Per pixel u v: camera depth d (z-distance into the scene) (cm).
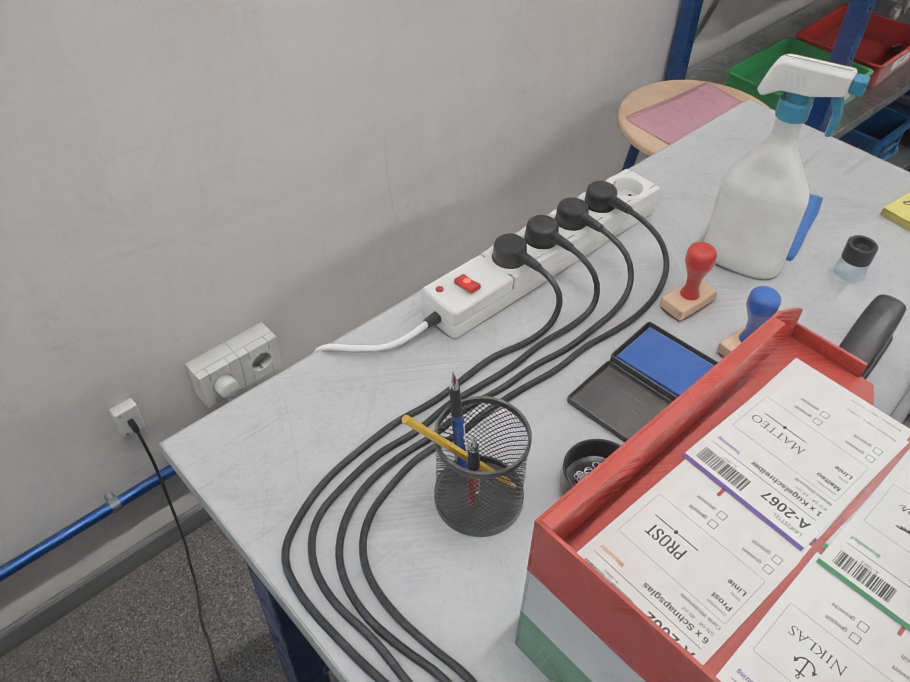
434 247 170.4
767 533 57.2
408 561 69.6
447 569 69.1
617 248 99.5
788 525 57.5
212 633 151.0
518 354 86.8
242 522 72.0
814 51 195.1
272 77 119.7
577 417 80.9
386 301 169.4
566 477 72.2
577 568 49.6
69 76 99.5
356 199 146.3
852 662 50.8
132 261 120.7
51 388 123.4
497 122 161.8
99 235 114.5
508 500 73.7
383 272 163.3
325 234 145.8
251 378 145.9
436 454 70.5
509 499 68.6
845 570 55.1
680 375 83.2
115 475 143.1
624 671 51.7
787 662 50.7
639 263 97.6
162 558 161.6
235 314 141.4
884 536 57.0
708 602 53.4
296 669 100.7
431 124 148.9
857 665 50.7
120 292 122.3
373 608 66.6
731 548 56.3
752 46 207.8
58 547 143.2
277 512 72.8
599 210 97.5
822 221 103.9
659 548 56.2
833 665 50.6
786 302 93.1
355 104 133.7
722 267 97.3
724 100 168.8
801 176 87.0
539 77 163.0
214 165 121.3
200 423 79.7
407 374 84.6
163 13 103.2
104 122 105.9
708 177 110.4
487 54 148.8
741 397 66.0
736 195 90.2
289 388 83.0
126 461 143.0
